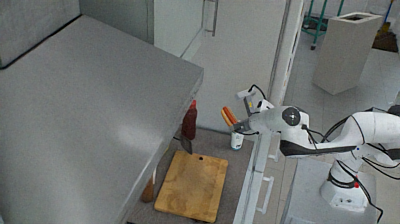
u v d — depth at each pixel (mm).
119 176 689
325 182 1941
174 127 875
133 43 920
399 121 1352
